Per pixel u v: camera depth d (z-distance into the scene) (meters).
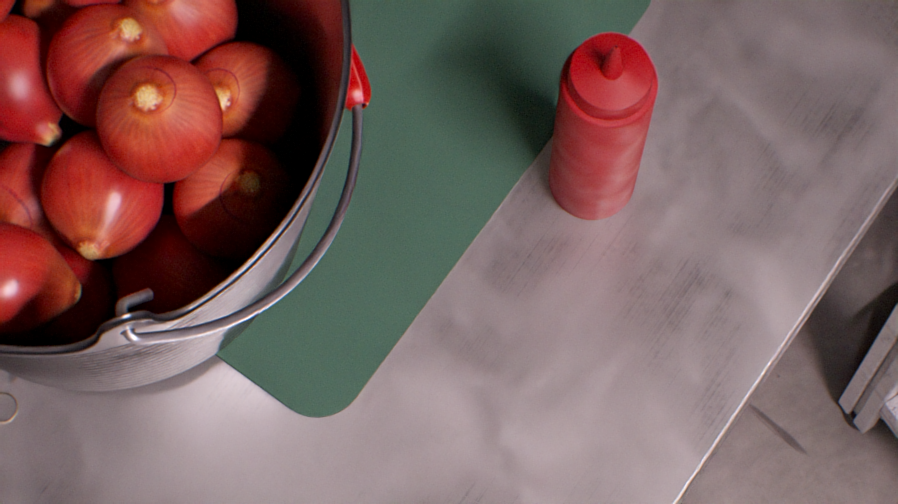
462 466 1.427
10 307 1.300
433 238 1.456
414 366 1.441
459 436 1.431
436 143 1.471
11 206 1.379
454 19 1.491
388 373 1.440
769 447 2.308
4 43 1.356
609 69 1.287
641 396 1.439
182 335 1.206
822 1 1.502
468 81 1.481
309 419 1.432
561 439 1.432
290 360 1.437
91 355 1.233
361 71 1.337
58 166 1.339
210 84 1.300
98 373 1.318
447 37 1.488
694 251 1.461
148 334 1.193
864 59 1.493
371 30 1.488
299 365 1.436
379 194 1.463
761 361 1.445
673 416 1.436
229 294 1.242
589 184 1.400
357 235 1.456
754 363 1.445
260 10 1.411
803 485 2.300
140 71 1.275
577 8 1.494
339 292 1.447
